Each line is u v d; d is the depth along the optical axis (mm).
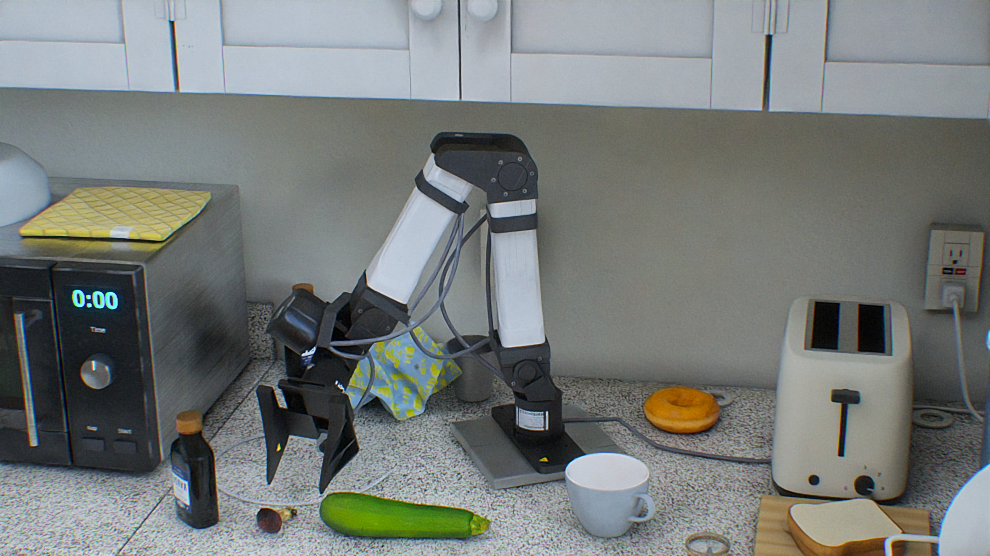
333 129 2269
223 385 2246
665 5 1807
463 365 2210
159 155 2335
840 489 1913
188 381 2110
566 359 2320
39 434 2020
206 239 2149
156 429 2010
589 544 1849
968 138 2101
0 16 1969
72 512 1937
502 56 1855
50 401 2000
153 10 1920
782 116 2139
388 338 1943
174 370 2058
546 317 2304
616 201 2224
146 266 1948
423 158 2258
